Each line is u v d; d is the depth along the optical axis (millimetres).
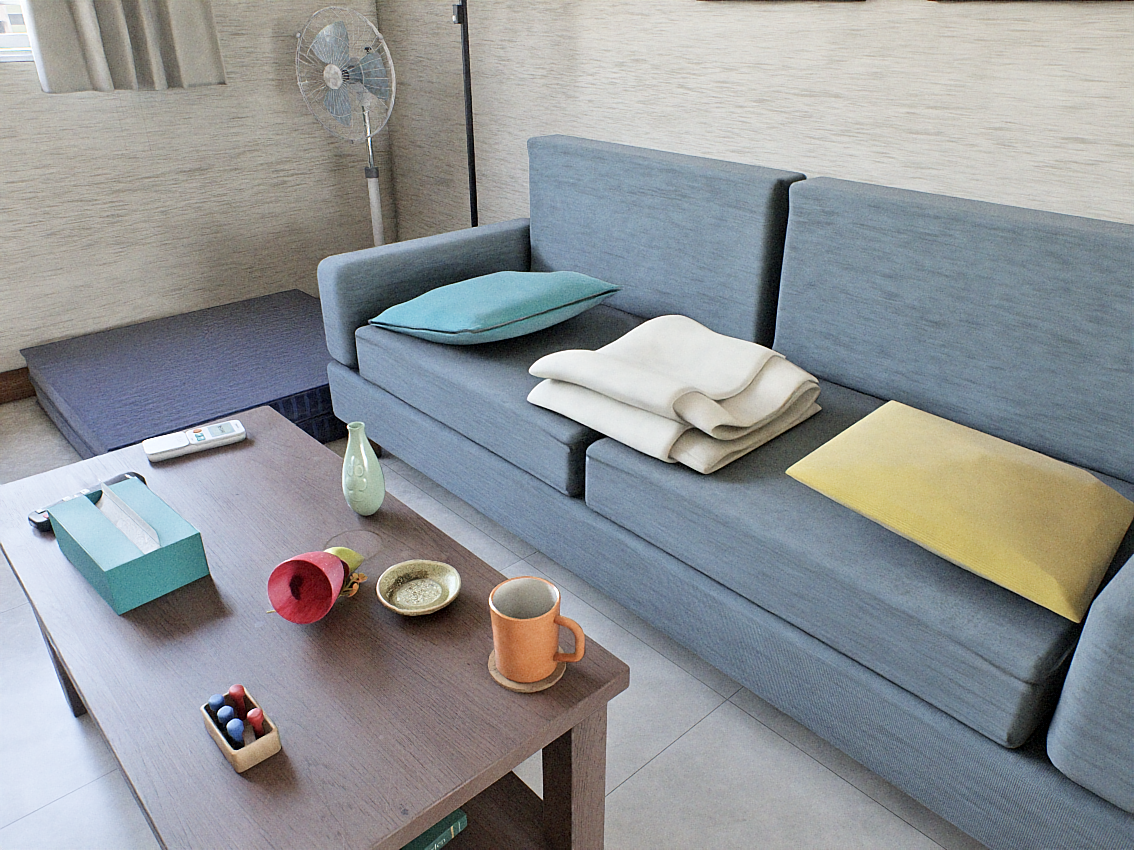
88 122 2629
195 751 896
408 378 1979
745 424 1499
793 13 1926
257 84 2931
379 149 3324
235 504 1335
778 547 1282
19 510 1319
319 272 2140
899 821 1338
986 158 1715
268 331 2787
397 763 882
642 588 1543
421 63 3024
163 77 2604
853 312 1706
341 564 1108
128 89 2550
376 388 2127
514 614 1020
